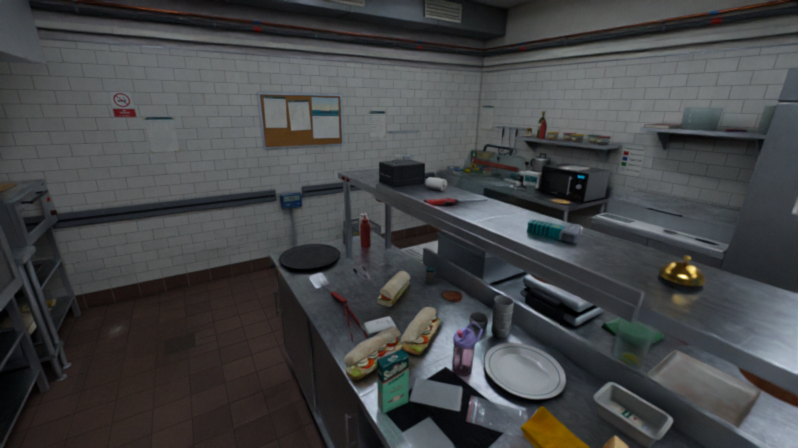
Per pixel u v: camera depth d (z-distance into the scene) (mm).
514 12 4157
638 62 3148
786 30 2342
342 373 1227
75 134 2771
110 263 3132
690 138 2916
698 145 2878
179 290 3457
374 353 1218
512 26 4212
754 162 2612
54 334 2365
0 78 2482
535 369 1231
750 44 2533
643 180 3267
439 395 1122
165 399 2198
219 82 3184
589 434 997
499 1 3961
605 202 3523
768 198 2056
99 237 3038
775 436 999
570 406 1089
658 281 783
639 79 3162
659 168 3141
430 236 4943
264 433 1982
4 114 2541
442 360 1277
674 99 2968
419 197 1453
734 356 578
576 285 780
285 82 3474
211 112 3215
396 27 3923
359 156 4125
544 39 3820
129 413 2096
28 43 1999
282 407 2154
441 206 1330
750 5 2463
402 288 1716
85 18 2623
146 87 2920
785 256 2035
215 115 3238
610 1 3265
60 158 2765
